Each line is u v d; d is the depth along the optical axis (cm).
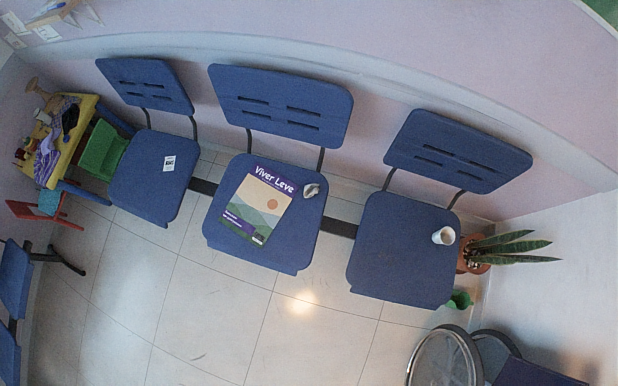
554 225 72.3
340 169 117.2
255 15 44.7
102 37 56.0
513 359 55.2
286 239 82.4
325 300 115.4
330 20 42.0
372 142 84.0
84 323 107.2
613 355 28.0
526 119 43.8
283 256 80.7
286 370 104.4
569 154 45.1
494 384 54.4
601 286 42.1
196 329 110.3
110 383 96.1
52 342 100.1
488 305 99.7
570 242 61.5
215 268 120.4
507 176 58.5
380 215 84.5
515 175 56.3
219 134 118.4
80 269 117.8
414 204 85.5
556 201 70.4
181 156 92.4
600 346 33.9
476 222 124.6
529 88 36.9
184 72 71.9
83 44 59.9
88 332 105.5
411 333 108.7
